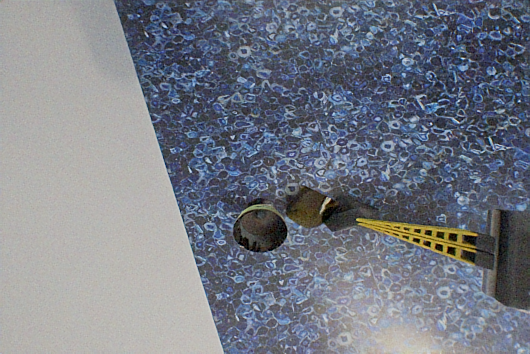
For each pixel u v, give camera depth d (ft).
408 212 1.115
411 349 1.072
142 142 0.980
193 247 1.109
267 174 1.131
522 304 0.471
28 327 0.372
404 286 1.091
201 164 1.136
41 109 0.536
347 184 1.126
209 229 1.114
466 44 1.171
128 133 0.890
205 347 0.920
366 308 1.085
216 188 1.128
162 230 0.897
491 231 0.564
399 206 1.117
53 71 0.613
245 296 1.092
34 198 0.451
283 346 1.076
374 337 1.076
